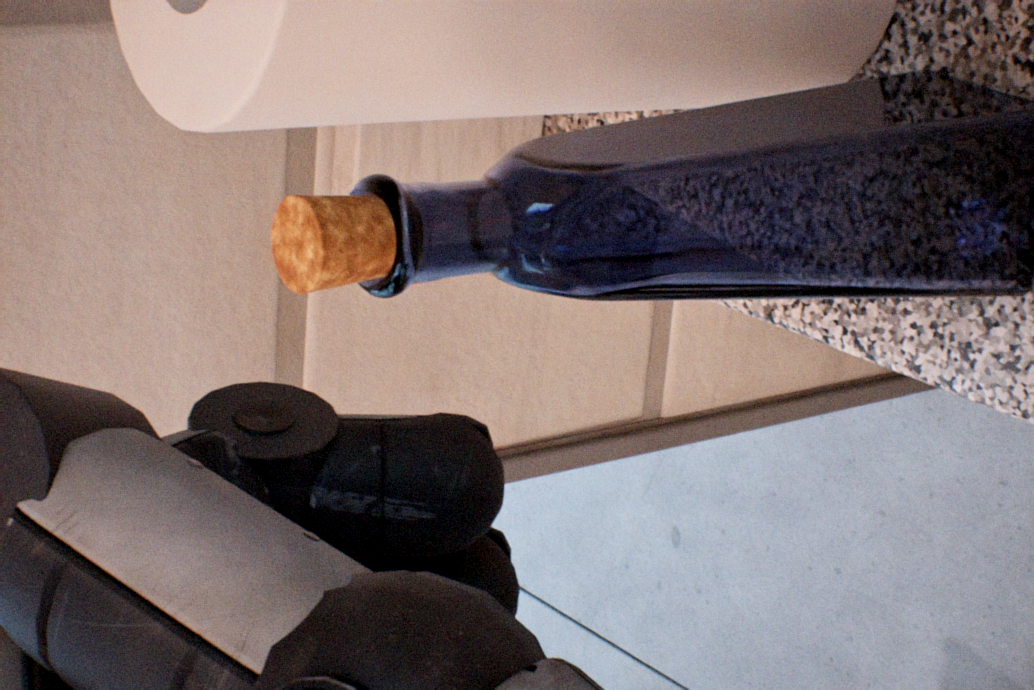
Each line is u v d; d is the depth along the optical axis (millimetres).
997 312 518
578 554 2136
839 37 527
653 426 802
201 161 616
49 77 569
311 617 182
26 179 574
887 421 1712
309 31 408
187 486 196
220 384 648
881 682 1754
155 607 185
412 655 175
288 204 373
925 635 1699
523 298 730
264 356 657
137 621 185
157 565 187
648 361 790
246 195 632
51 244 587
